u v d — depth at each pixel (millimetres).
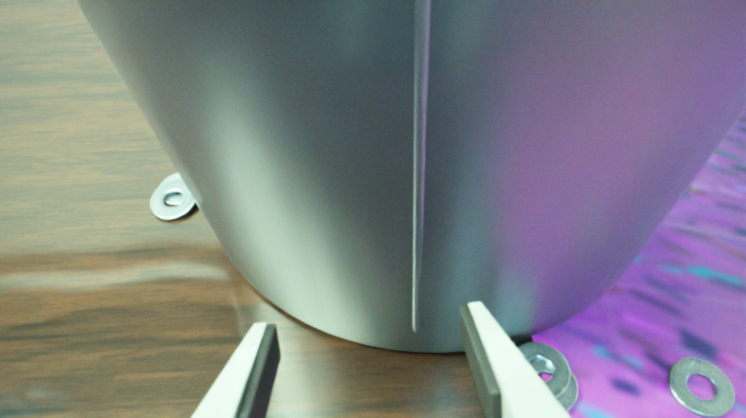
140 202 301
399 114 125
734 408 221
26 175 317
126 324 253
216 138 156
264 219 182
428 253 172
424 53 110
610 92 123
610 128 134
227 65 127
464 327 121
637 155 148
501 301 201
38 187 311
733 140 317
